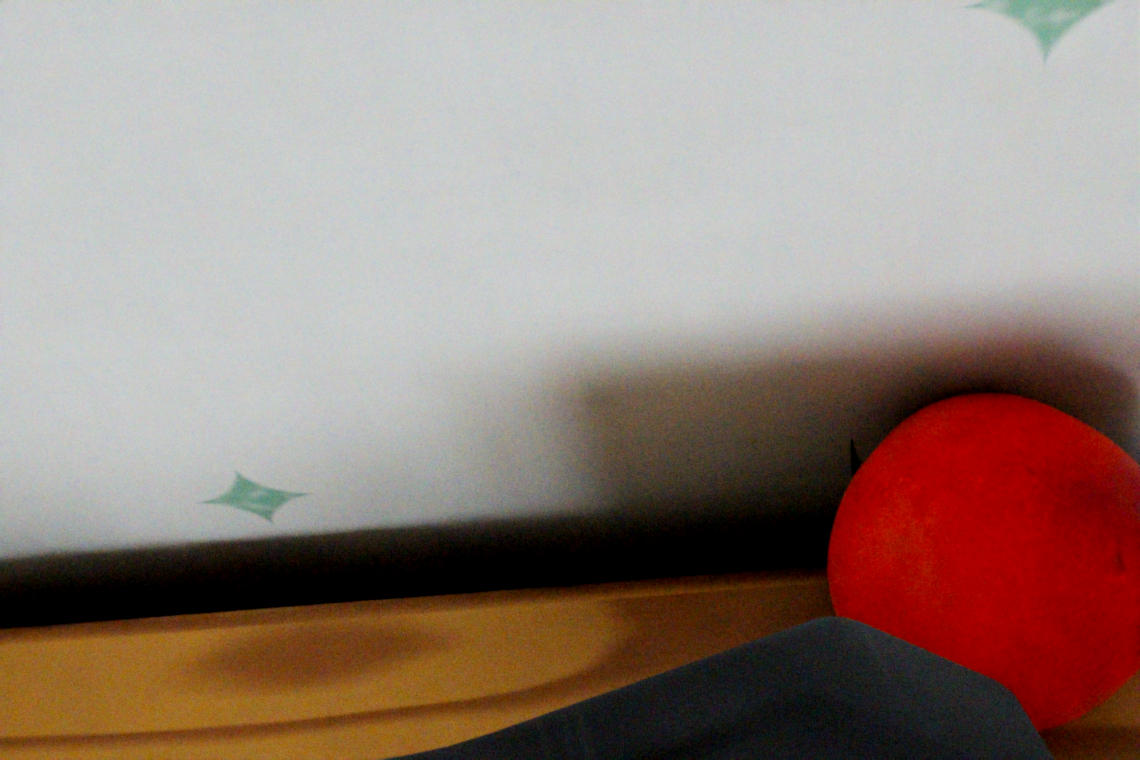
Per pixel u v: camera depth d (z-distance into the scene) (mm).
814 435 340
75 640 363
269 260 275
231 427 326
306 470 344
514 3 223
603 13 225
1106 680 301
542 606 356
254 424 325
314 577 395
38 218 261
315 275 279
